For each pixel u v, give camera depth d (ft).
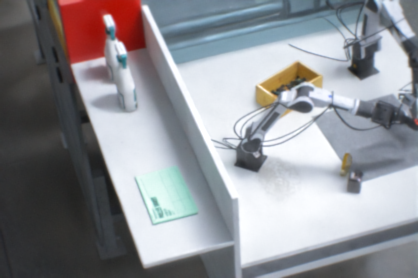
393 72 13.292
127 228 15.837
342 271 15.100
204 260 12.676
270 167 12.177
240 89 13.167
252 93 13.105
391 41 13.734
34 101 17.970
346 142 12.406
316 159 12.242
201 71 13.441
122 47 11.370
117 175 11.193
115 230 15.817
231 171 12.154
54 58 13.396
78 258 15.452
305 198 11.811
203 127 10.743
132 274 15.202
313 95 11.218
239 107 12.929
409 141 12.379
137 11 12.290
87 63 12.540
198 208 10.814
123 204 10.891
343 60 13.453
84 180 14.699
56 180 16.608
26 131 17.442
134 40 12.583
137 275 15.185
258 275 11.026
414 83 11.990
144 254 10.402
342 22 12.915
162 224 10.675
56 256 15.494
